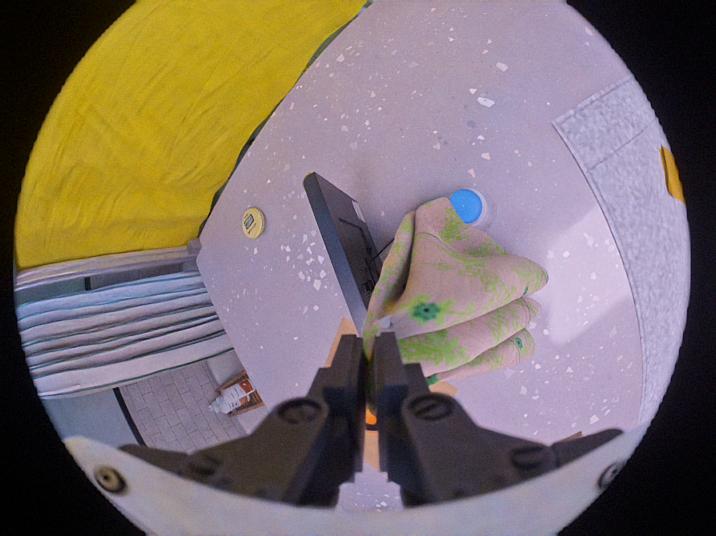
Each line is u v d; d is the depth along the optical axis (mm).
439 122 370
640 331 224
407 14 353
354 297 281
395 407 54
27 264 297
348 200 400
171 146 480
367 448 528
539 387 329
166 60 294
